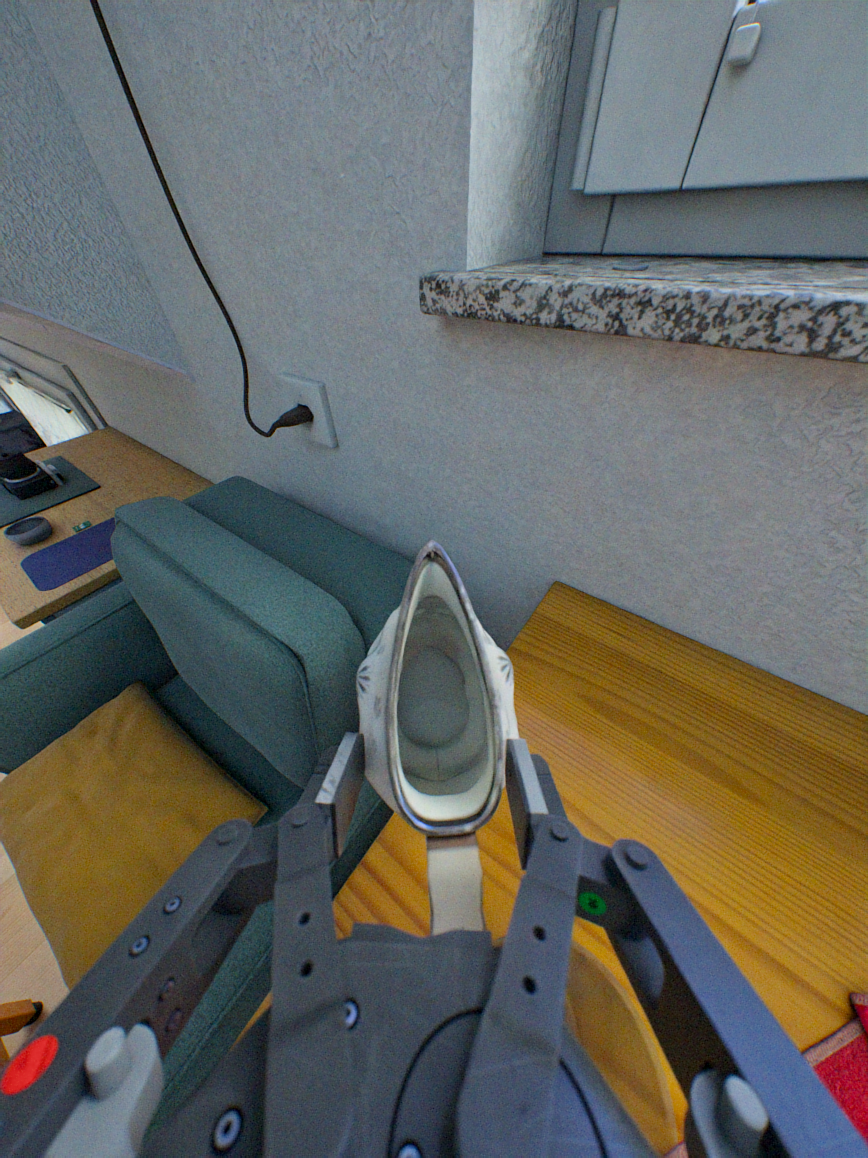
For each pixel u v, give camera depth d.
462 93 0.221
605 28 0.241
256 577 0.393
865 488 0.218
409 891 0.225
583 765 0.272
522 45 0.234
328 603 0.373
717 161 0.247
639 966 0.087
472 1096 0.051
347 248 0.326
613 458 0.295
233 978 0.298
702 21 0.220
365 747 0.152
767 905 0.215
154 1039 0.067
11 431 2.017
